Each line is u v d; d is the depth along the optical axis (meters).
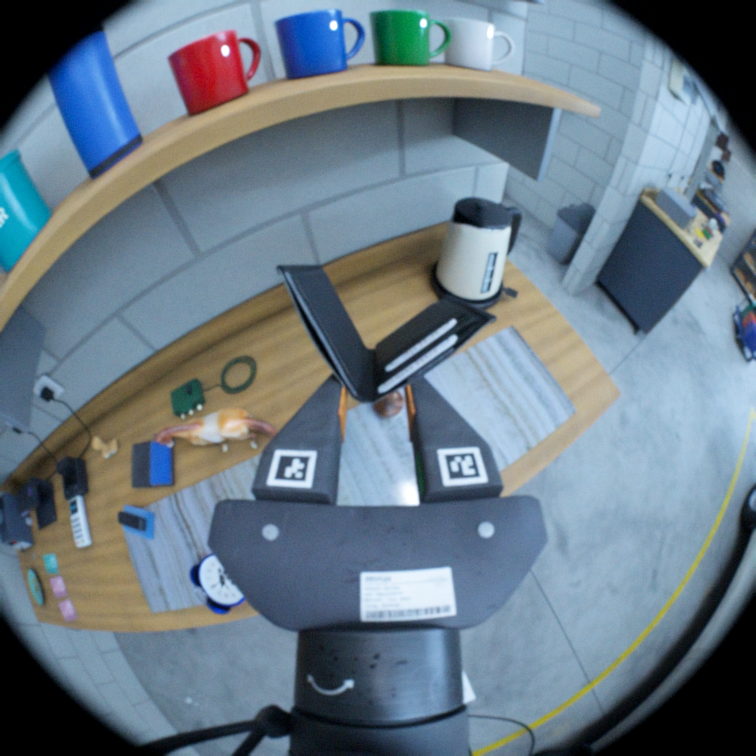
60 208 0.171
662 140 0.630
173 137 0.144
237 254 0.532
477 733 0.583
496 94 0.202
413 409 0.151
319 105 0.171
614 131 0.987
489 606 0.067
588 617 0.868
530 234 2.095
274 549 0.086
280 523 0.094
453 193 0.648
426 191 0.612
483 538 0.087
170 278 0.484
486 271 0.563
